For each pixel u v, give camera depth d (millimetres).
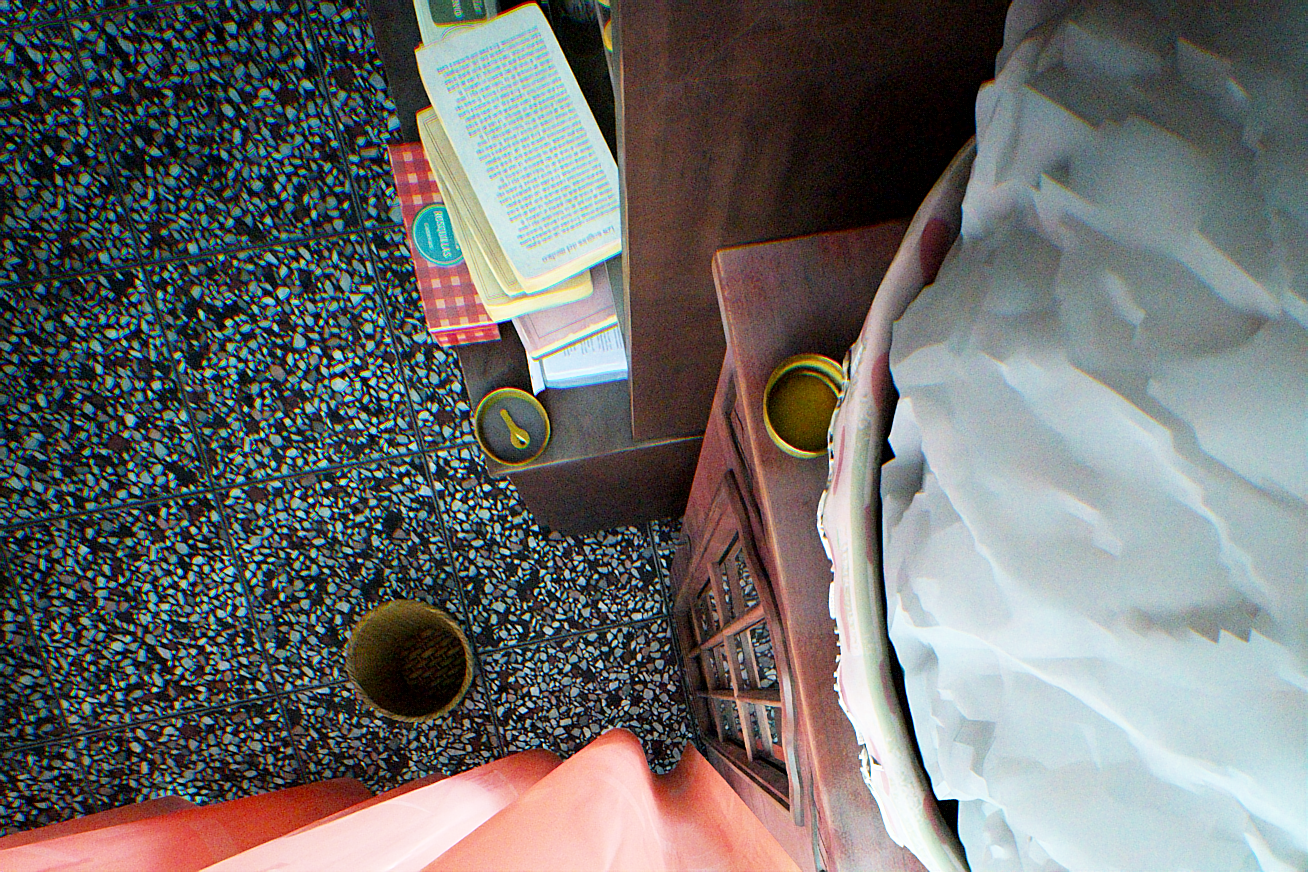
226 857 1231
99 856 987
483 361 1134
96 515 1734
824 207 653
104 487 1727
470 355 1131
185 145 1644
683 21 439
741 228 659
